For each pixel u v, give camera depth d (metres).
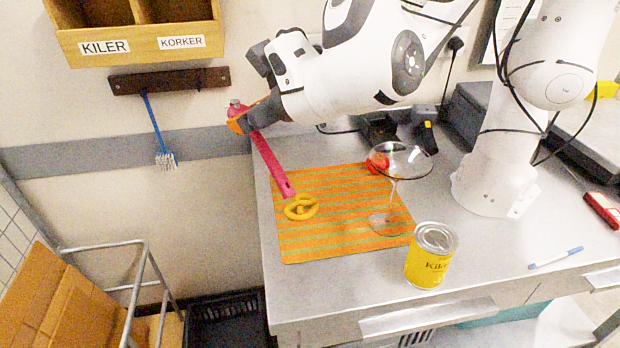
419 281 0.589
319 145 0.970
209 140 0.985
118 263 1.245
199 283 1.413
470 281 0.614
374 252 0.668
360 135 1.012
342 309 0.573
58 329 0.940
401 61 0.347
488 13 0.906
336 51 0.393
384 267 0.640
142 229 1.161
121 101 0.868
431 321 0.666
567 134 0.883
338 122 1.014
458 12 0.440
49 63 0.778
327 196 0.794
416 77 0.370
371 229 0.712
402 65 0.350
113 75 0.818
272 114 0.496
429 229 0.575
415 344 1.133
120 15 0.738
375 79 0.355
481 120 0.881
